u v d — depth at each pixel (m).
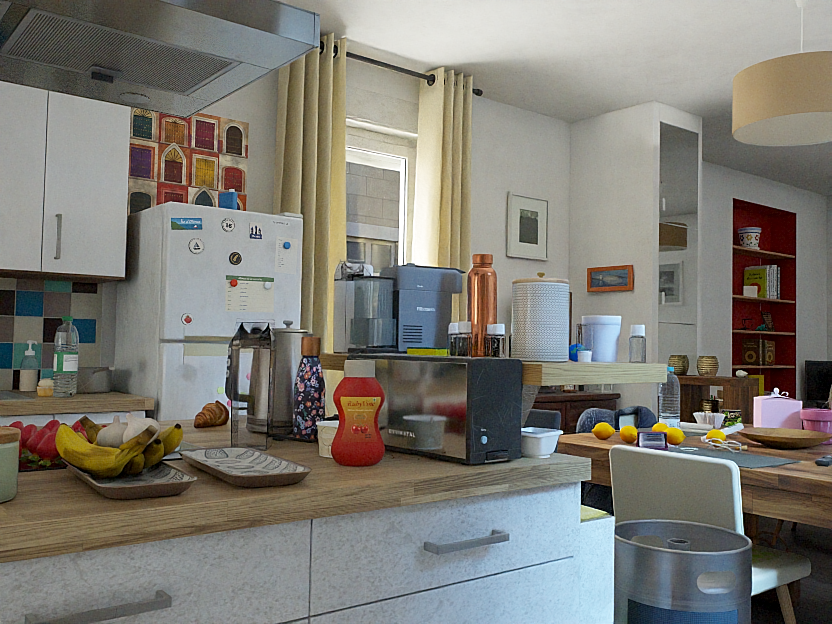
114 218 2.931
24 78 1.599
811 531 4.835
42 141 2.780
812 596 3.556
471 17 3.475
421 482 1.237
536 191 4.866
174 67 1.518
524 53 3.891
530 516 1.419
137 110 3.322
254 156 3.677
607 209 4.813
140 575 0.984
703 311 5.994
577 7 3.349
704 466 2.232
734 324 6.709
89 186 2.877
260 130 3.699
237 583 1.064
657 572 1.929
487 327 1.902
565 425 4.357
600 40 3.705
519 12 3.412
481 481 1.316
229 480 1.133
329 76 3.653
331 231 3.748
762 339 6.994
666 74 4.148
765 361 6.645
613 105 4.699
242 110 3.644
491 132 4.636
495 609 1.361
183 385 2.805
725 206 6.215
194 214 2.842
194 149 3.475
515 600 1.392
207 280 2.868
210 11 1.266
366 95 4.067
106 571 0.958
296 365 1.782
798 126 3.280
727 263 6.218
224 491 1.097
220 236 2.903
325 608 1.149
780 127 3.299
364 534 1.194
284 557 1.109
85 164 2.870
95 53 1.452
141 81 1.605
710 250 6.070
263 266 3.010
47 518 0.914
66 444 1.136
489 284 1.935
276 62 1.476
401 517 1.239
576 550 1.498
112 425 1.190
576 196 5.010
